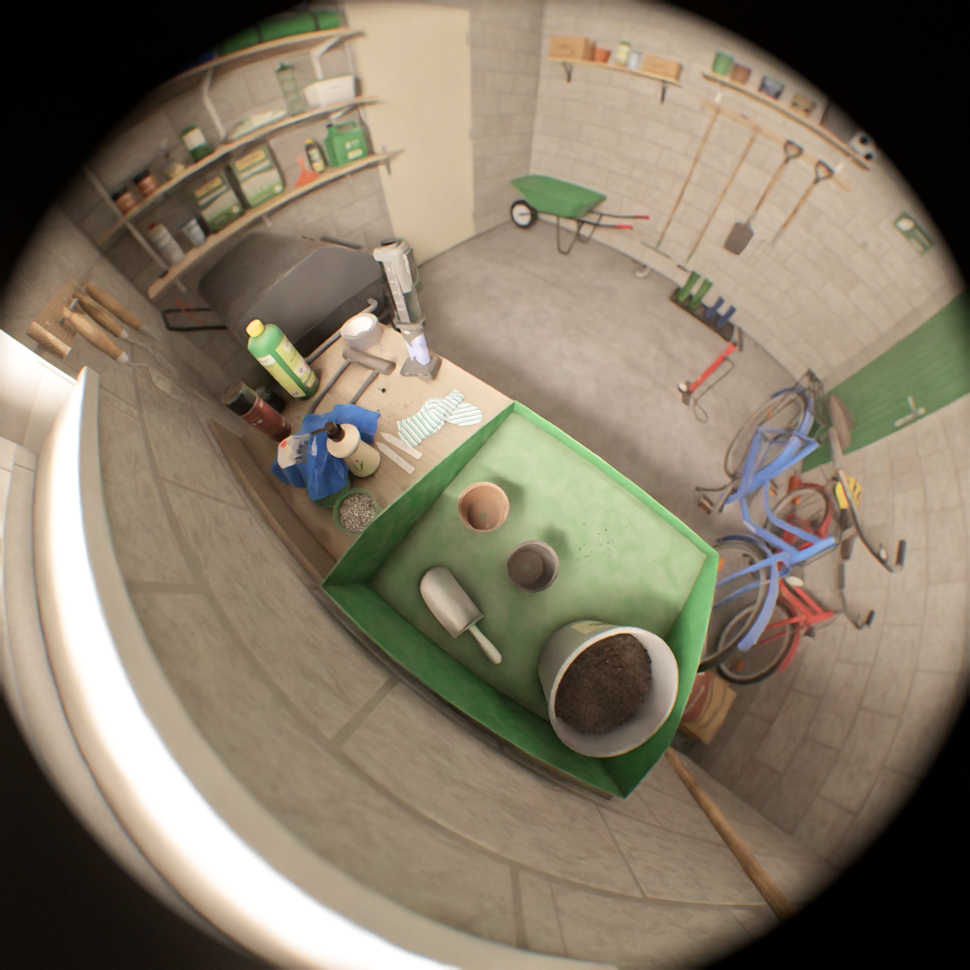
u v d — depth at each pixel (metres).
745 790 0.575
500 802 0.209
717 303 1.726
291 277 0.507
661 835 0.229
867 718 0.321
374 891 0.064
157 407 0.324
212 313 1.034
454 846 0.127
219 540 0.276
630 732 0.321
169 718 0.070
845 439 0.570
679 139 0.943
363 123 0.767
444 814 0.159
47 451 0.105
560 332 1.810
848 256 0.707
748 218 1.135
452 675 0.398
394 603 0.512
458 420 0.624
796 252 1.041
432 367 0.627
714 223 1.378
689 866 0.151
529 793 0.249
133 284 0.548
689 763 0.871
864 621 0.571
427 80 0.688
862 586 0.665
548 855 0.148
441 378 0.661
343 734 0.188
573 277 2.032
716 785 0.660
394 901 0.062
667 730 0.306
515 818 0.191
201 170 0.441
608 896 0.101
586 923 0.069
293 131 0.590
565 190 1.852
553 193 1.928
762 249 1.250
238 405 0.444
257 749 0.112
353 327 0.687
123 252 0.410
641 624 0.497
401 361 0.679
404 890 0.072
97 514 0.103
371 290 0.741
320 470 0.550
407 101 0.776
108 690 0.056
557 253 2.157
